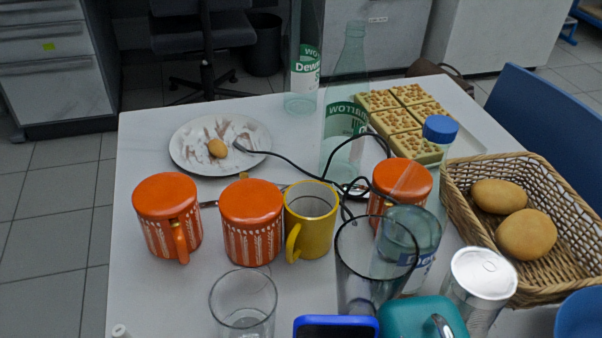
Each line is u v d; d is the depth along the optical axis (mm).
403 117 881
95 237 1596
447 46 2329
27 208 1696
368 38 2330
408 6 2269
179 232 581
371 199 661
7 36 1637
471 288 489
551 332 566
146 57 2598
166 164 802
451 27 2265
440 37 2371
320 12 2210
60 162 1911
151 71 2552
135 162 804
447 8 2267
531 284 623
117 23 2431
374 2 2203
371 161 825
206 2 1647
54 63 1756
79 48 1773
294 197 647
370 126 882
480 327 518
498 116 1007
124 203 723
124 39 2499
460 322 410
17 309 1364
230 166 792
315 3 2267
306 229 595
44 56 1755
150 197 592
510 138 894
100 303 1391
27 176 1836
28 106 1872
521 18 2339
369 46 2365
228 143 847
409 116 892
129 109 2242
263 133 857
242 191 604
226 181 771
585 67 2755
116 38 2483
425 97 951
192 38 1836
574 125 848
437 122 419
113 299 586
